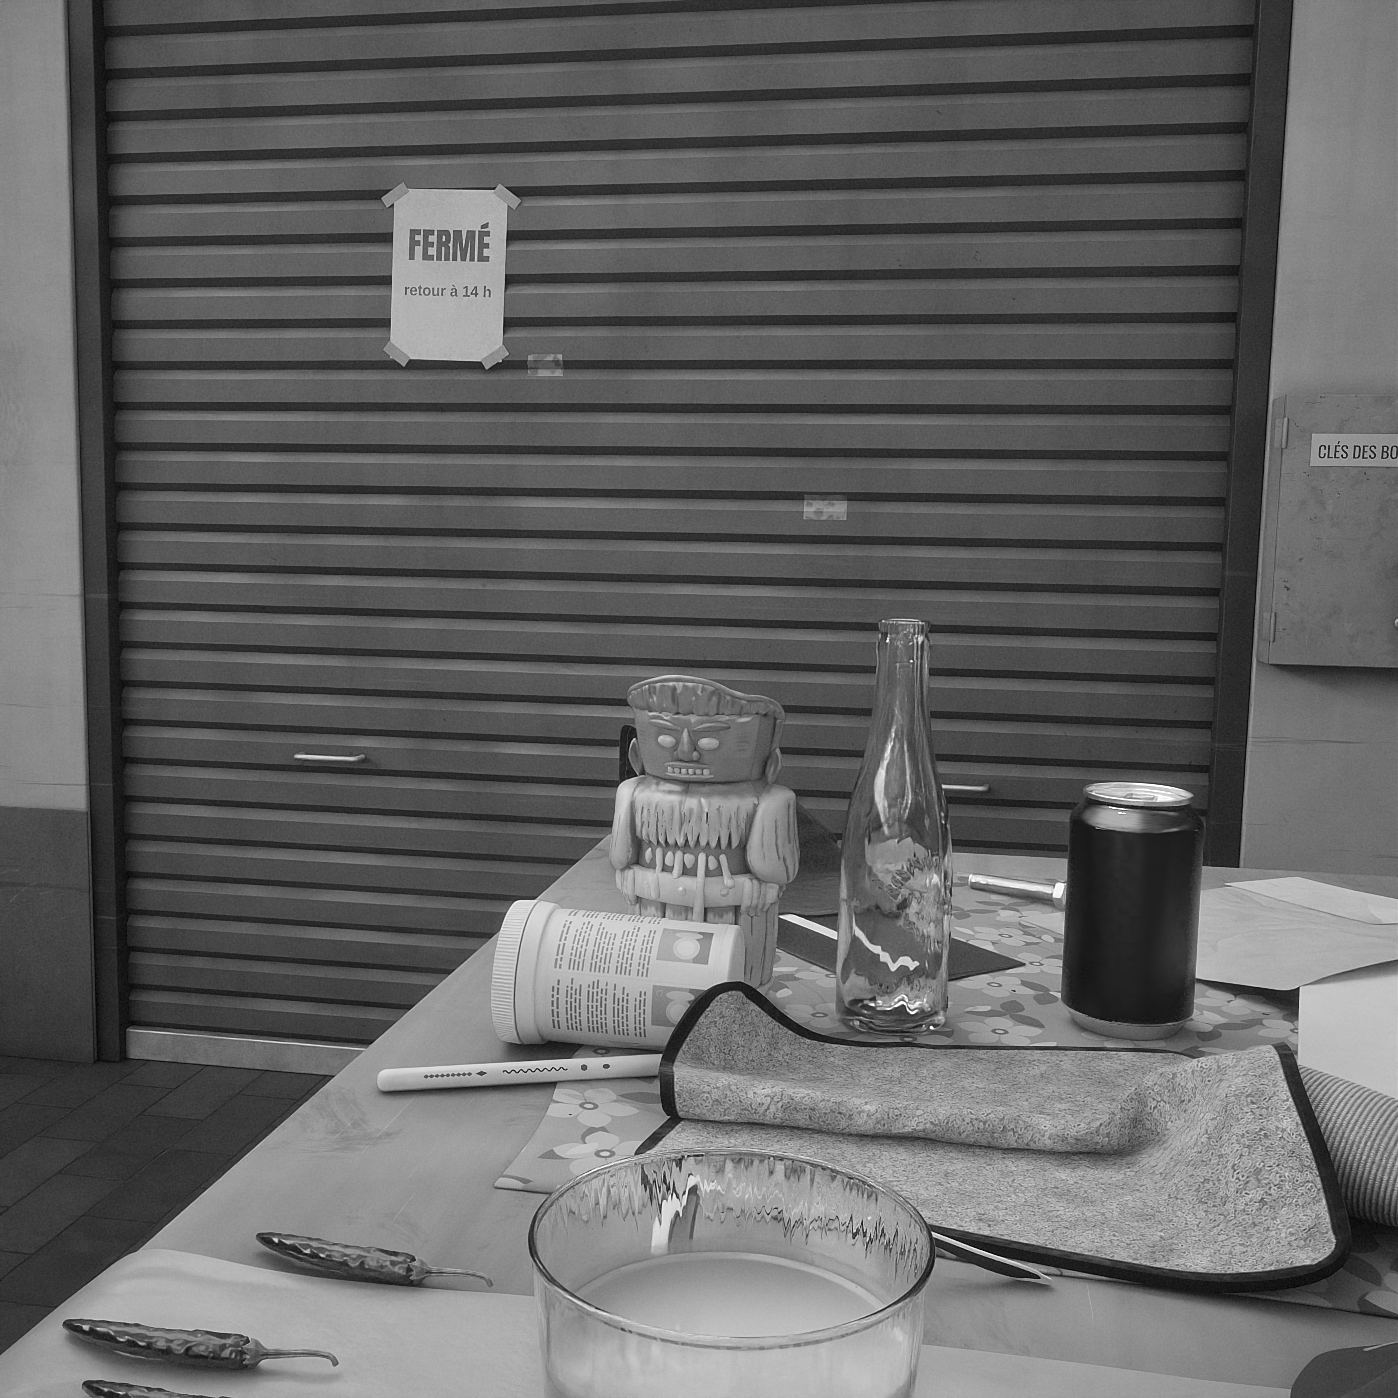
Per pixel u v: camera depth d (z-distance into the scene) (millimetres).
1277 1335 468
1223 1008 792
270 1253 508
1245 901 1021
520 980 686
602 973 684
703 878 732
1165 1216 533
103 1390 412
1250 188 2344
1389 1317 480
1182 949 730
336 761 2722
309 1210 541
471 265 2613
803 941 893
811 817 1146
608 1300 325
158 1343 435
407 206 2621
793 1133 605
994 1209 539
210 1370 436
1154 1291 494
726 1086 612
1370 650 2286
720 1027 669
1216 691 2454
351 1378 433
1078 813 747
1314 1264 485
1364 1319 478
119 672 2816
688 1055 664
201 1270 489
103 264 2712
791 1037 697
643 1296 327
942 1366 445
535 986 688
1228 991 822
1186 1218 529
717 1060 669
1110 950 730
